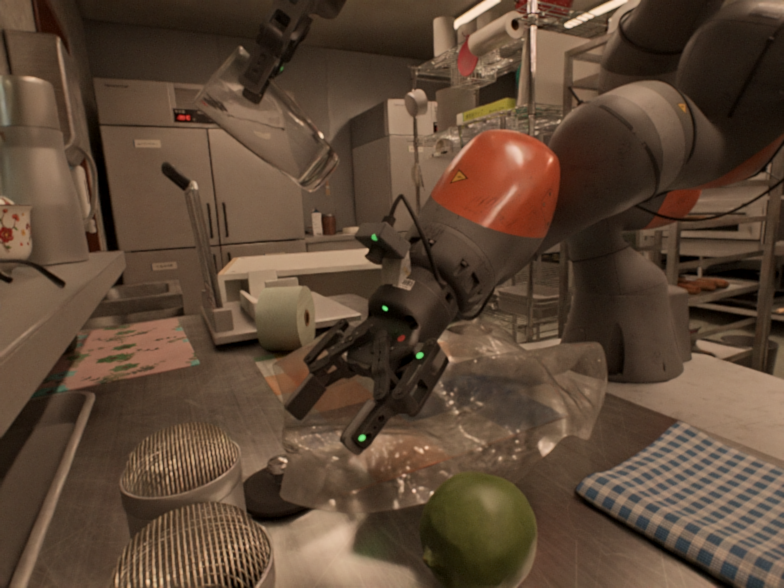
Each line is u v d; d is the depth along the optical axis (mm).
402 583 257
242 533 212
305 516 317
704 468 341
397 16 3381
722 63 527
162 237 2886
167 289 1790
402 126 3550
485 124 1905
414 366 346
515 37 1621
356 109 4178
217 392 549
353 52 4088
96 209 2586
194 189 713
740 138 544
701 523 275
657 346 828
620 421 431
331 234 3699
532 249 464
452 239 406
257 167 3093
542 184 436
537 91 1741
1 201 531
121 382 598
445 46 2276
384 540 291
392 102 3482
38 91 734
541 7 1660
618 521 298
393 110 3495
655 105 475
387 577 261
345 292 2140
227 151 2991
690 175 526
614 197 497
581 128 498
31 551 253
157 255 2888
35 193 647
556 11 1789
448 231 410
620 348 841
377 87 4241
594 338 861
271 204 3172
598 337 856
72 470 390
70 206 684
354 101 4158
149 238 2853
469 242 407
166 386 577
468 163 445
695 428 411
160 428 461
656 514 284
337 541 292
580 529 292
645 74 666
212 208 2998
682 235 3688
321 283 2104
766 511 292
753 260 4146
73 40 2568
